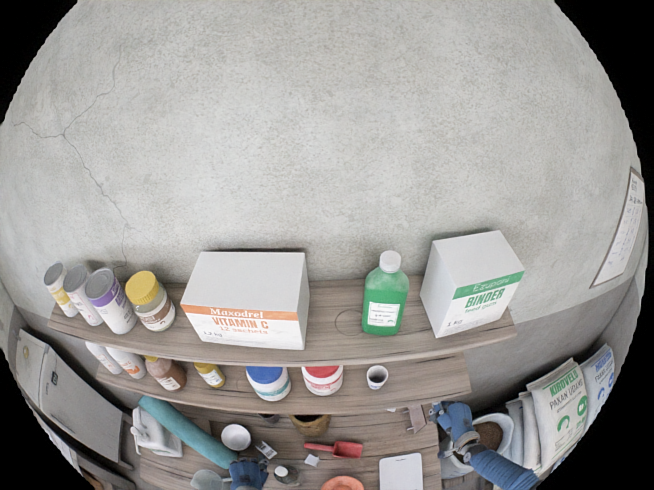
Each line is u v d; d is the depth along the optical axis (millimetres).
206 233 668
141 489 1215
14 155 467
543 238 676
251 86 470
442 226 654
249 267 618
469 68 431
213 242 684
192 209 627
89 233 667
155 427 911
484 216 635
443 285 561
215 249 697
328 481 881
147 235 671
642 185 467
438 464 920
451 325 586
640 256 777
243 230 663
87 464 808
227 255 646
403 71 449
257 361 604
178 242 685
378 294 548
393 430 1087
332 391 840
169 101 475
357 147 544
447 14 369
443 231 663
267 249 696
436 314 603
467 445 699
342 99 487
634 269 843
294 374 914
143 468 885
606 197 570
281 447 1063
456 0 346
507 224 648
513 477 398
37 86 362
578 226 647
